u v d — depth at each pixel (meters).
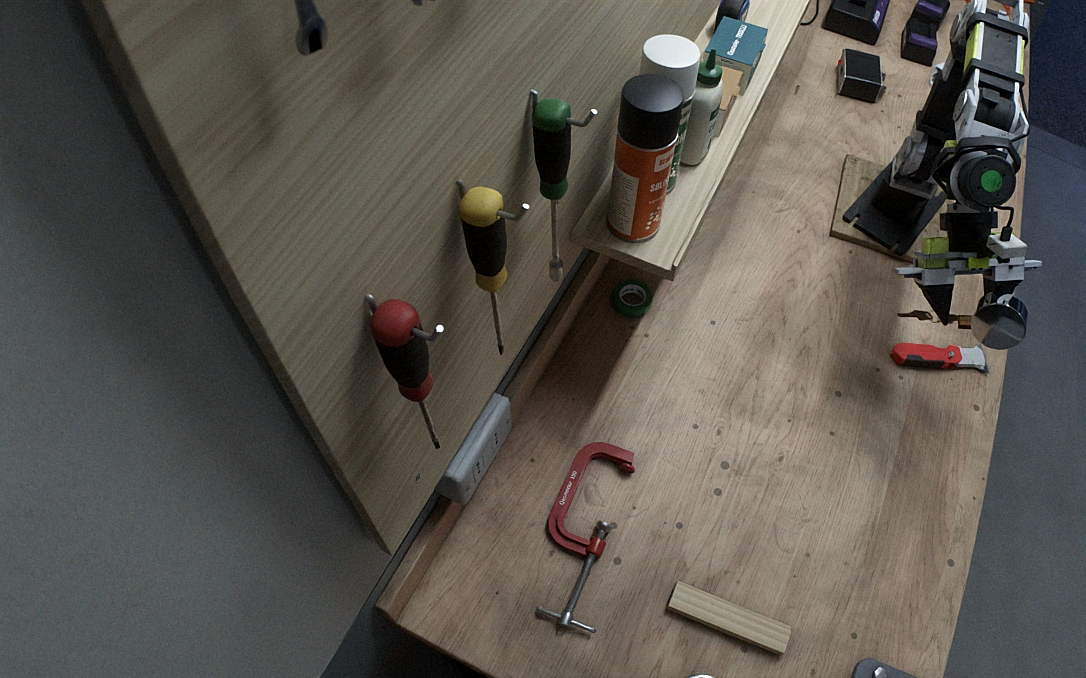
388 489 0.667
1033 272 2.378
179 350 0.385
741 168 1.358
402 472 0.684
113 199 0.303
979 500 0.997
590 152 0.831
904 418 1.072
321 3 0.327
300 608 0.668
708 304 1.186
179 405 0.402
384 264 0.494
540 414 1.080
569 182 0.804
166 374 0.382
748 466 1.033
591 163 0.853
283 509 0.566
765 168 1.359
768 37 1.116
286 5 0.307
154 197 0.326
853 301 1.191
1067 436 2.029
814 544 0.969
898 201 1.227
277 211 0.365
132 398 0.363
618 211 0.848
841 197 1.300
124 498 0.384
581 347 1.142
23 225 0.263
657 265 0.860
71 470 0.338
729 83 0.973
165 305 0.361
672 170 0.887
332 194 0.404
